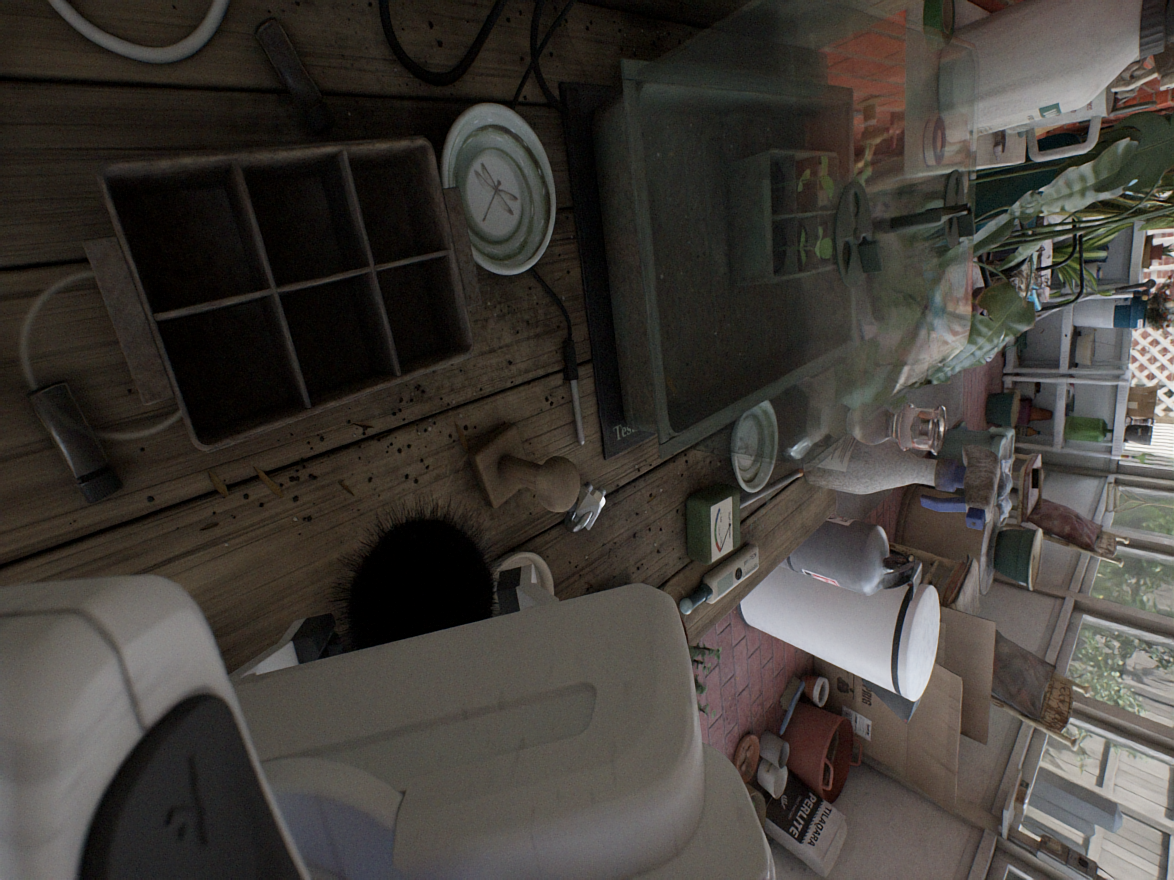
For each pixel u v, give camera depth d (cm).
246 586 31.1
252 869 5.7
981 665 261.8
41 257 24.5
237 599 30.9
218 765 5.4
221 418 29.3
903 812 256.2
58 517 25.6
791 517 74.4
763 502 69.1
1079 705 288.1
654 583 55.8
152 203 26.7
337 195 30.0
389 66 33.8
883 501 332.0
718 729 227.8
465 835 10.2
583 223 44.9
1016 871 229.6
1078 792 256.8
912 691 180.4
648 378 45.8
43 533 25.3
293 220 30.8
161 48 26.2
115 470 26.3
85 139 25.1
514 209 39.5
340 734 13.3
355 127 32.8
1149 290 422.3
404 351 35.8
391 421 35.9
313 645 19.9
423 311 36.4
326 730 13.6
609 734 11.6
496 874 10.1
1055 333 504.6
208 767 5.3
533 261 39.2
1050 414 505.9
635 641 14.2
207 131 28.1
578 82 43.7
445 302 34.7
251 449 30.7
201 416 28.7
